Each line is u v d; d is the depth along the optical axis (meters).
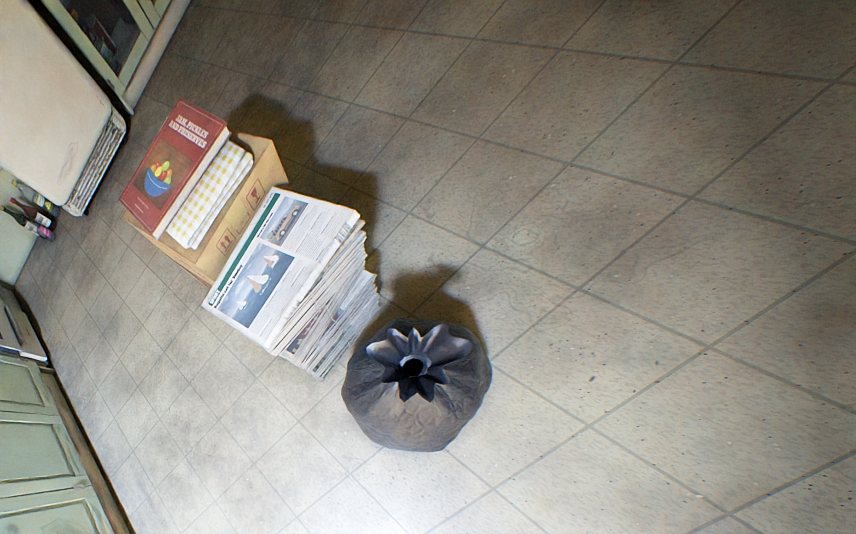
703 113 0.600
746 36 0.581
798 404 0.511
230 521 1.082
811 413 0.504
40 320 2.052
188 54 1.498
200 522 1.153
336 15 1.071
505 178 0.760
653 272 0.613
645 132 0.639
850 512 0.477
